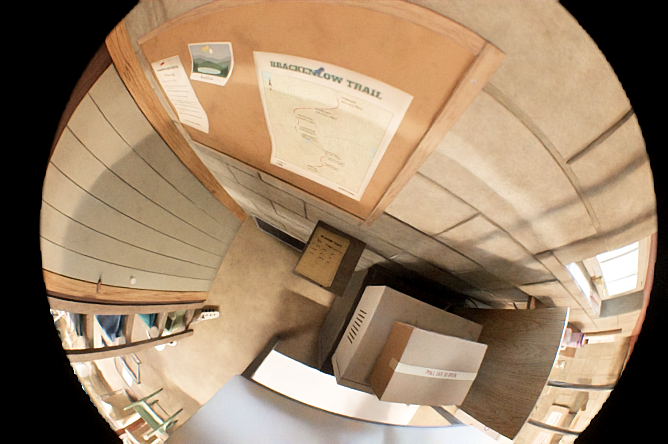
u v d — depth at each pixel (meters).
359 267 1.451
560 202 0.186
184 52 0.180
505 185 0.243
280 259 1.650
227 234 1.468
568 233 0.212
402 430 0.601
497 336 0.530
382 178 0.375
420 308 0.592
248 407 0.446
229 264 1.566
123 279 0.480
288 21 0.136
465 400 0.459
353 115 0.260
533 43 0.057
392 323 0.569
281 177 0.577
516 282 0.495
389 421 1.147
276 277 1.605
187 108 0.383
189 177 0.804
